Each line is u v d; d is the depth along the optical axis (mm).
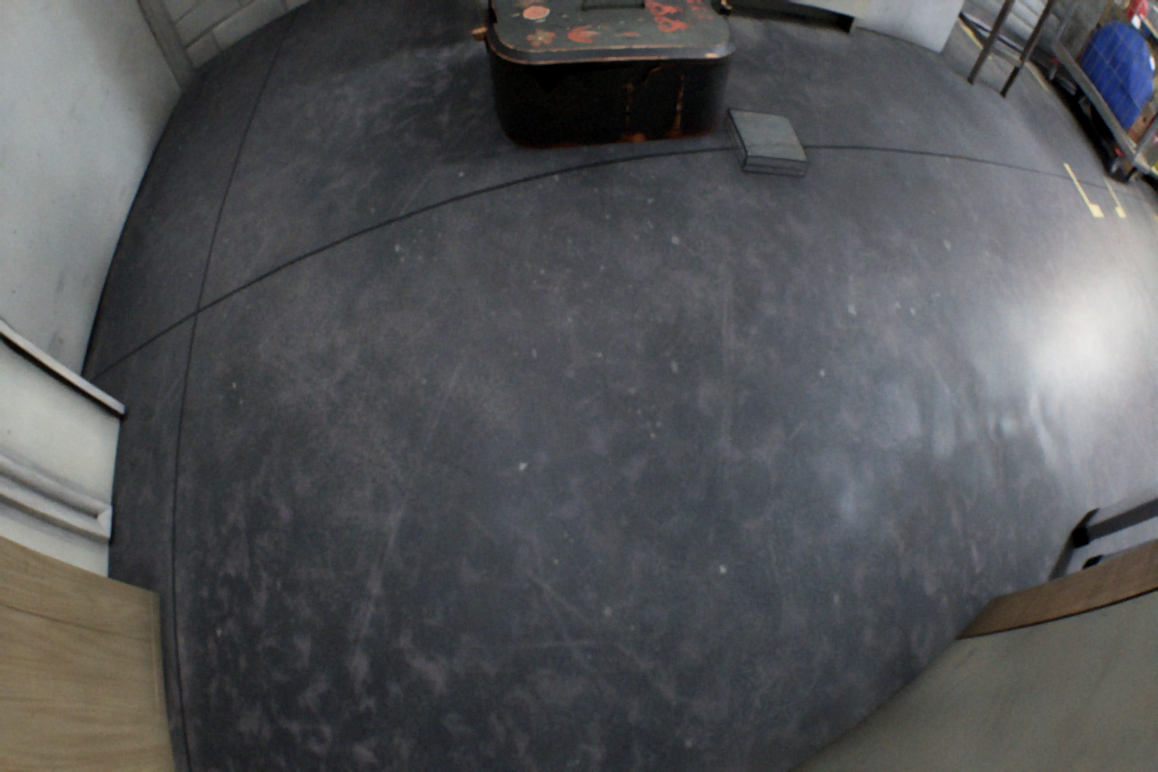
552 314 465
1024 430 415
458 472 410
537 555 385
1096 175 799
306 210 533
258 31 820
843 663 341
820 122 602
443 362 448
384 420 427
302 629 354
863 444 415
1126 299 547
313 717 325
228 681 326
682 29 471
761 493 401
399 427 424
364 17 748
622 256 491
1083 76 822
